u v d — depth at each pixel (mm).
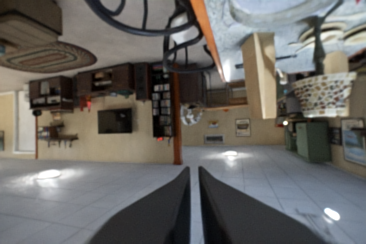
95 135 4411
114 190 2253
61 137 4806
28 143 5376
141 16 2132
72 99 4458
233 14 412
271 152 4670
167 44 989
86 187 2408
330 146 3036
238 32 639
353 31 650
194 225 1377
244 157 4155
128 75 3557
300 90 517
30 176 3140
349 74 450
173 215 50
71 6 1912
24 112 5482
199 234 1259
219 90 6762
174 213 52
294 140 4223
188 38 1150
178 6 1016
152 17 2161
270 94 642
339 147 2771
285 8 442
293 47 787
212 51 788
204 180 82
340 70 852
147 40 2729
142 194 2083
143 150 3943
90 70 3954
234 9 420
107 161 4247
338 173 2572
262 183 2282
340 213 1475
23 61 3318
